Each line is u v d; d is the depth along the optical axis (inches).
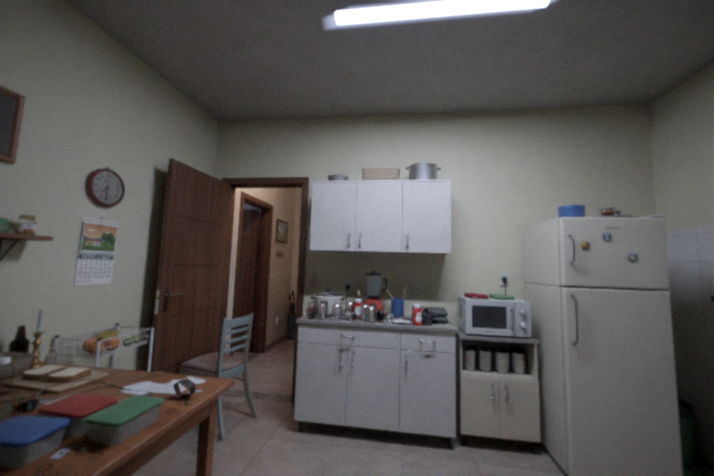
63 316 71.18
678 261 93.65
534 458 83.82
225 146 128.21
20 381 50.33
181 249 98.68
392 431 95.38
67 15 71.09
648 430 71.84
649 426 71.89
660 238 75.66
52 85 68.27
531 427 85.24
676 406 71.54
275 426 96.25
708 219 84.74
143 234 92.87
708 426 83.83
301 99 110.05
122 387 49.68
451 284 109.33
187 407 44.30
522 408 86.06
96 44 77.87
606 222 77.80
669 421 71.43
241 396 117.00
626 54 82.56
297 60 89.00
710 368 83.52
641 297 74.92
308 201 120.37
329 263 116.55
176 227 96.49
